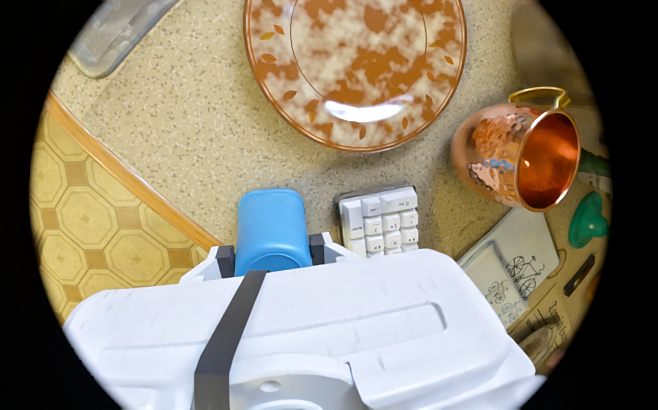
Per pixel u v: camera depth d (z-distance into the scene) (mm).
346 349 92
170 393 68
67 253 1050
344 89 220
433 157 265
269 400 74
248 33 183
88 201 1012
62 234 1022
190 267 1198
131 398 60
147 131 204
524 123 176
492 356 81
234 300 104
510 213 301
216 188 230
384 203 242
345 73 216
